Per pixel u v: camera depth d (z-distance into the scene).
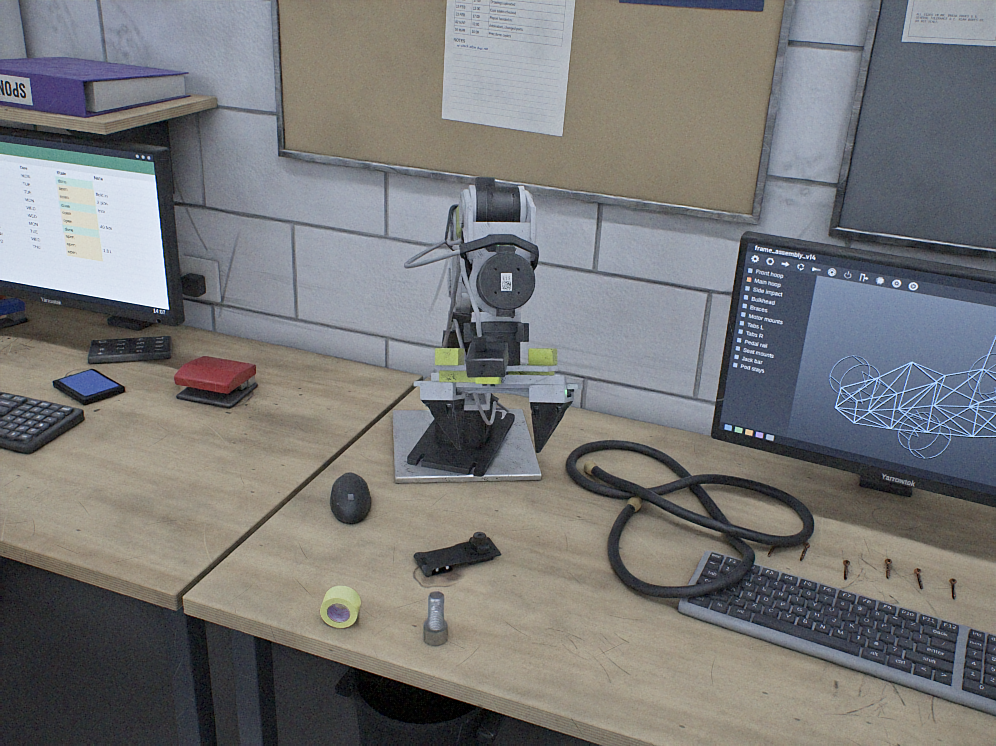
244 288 1.994
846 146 1.468
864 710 1.146
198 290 1.987
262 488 1.517
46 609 2.365
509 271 1.061
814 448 1.430
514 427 1.712
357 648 1.200
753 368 1.424
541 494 1.540
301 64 1.743
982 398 1.305
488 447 1.623
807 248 1.331
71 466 1.549
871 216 1.499
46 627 2.307
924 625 1.254
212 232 1.969
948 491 1.371
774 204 1.558
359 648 1.201
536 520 1.473
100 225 1.747
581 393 1.811
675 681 1.175
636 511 1.508
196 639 1.399
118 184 1.701
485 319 1.139
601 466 1.627
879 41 1.405
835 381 1.380
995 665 1.197
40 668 2.185
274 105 1.810
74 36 1.909
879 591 1.354
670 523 1.483
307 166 1.834
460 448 1.191
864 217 1.503
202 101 1.808
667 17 1.495
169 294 1.760
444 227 1.780
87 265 1.791
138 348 1.922
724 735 1.100
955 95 1.397
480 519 1.468
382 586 1.312
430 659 1.189
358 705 1.729
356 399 1.805
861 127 1.457
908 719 1.136
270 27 1.753
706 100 1.521
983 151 1.411
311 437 1.669
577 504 1.518
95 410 1.719
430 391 1.175
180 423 1.692
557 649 1.216
